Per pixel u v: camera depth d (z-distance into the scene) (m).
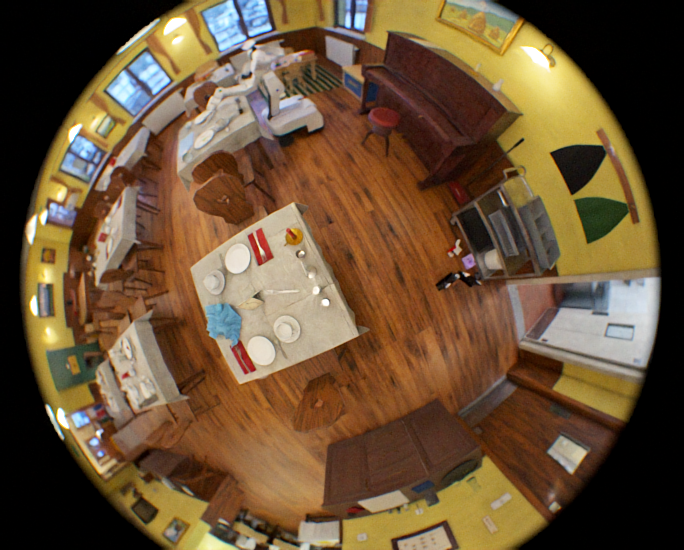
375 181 1.723
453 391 1.640
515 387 1.368
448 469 0.734
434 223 1.707
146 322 1.086
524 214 0.823
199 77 1.015
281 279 0.935
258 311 0.929
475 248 1.546
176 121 1.813
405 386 1.648
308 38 1.365
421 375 1.651
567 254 0.724
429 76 0.778
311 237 0.952
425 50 0.543
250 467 1.589
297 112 1.371
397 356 1.660
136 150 1.040
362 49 1.180
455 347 1.660
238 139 1.071
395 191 1.719
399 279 1.687
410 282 1.686
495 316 1.670
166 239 1.709
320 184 1.722
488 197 1.212
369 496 0.742
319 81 1.798
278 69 1.335
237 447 1.606
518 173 0.921
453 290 1.682
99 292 0.830
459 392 1.639
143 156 1.262
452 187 1.660
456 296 1.680
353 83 1.558
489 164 1.172
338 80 1.798
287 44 1.393
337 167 1.729
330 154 1.736
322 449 1.615
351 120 1.759
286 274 0.936
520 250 1.047
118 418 1.537
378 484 0.852
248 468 1.587
